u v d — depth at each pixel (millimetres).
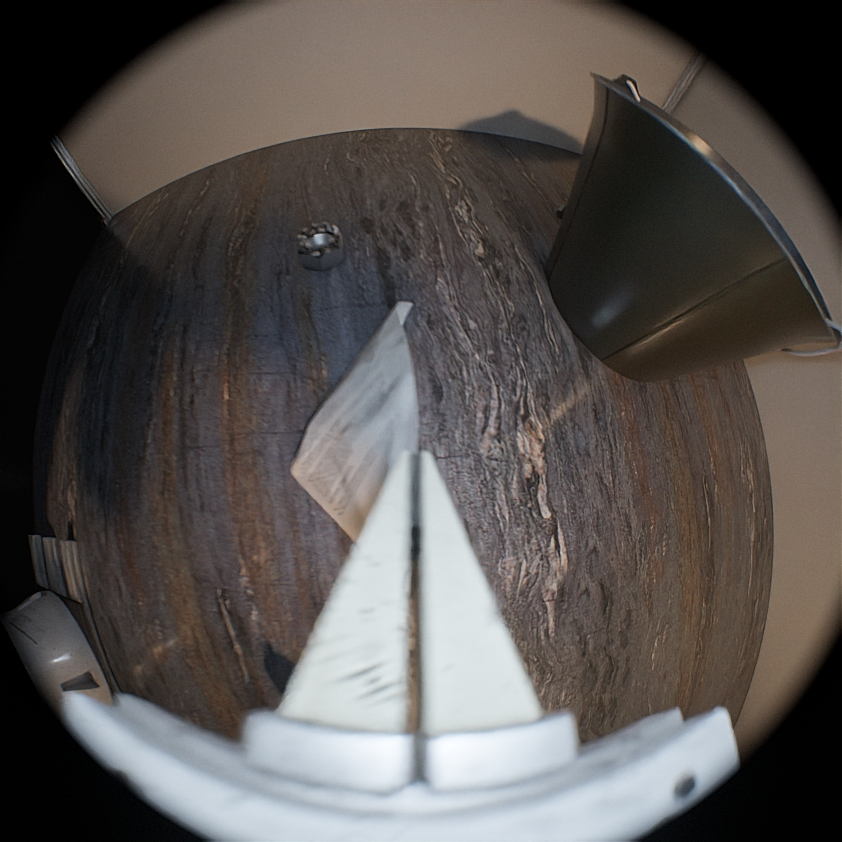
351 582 58
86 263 271
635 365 254
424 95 317
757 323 106
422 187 334
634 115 78
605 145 122
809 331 70
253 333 262
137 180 271
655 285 160
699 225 96
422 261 298
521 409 268
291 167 336
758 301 93
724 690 190
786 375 244
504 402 268
